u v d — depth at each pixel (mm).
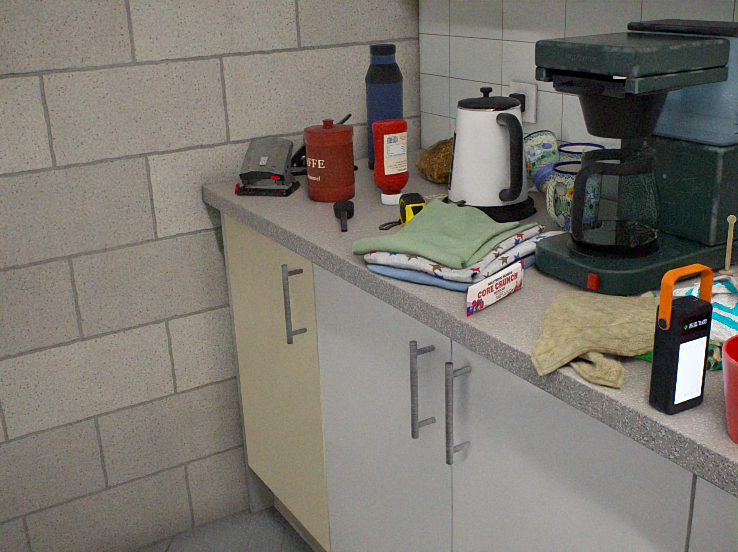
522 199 1646
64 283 1910
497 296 1247
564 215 1527
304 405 1851
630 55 1119
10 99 1747
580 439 1095
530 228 1495
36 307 1891
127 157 1907
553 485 1163
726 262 1260
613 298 1171
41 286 1885
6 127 1758
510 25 1903
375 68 1999
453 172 1656
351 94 2160
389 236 1388
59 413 1986
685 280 1310
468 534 1380
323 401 1761
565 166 1563
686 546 978
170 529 2230
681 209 1340
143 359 2060
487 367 1239
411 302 1304
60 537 2072
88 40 1796
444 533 1446
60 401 1979
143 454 2129
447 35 2105
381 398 1540
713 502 927
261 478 2196
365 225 1648
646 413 935
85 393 2006
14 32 1717
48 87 1780
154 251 2000
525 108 1904
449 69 2126
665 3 1540
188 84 1934
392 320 1447
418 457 1468
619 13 1635
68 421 2002
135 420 2093
